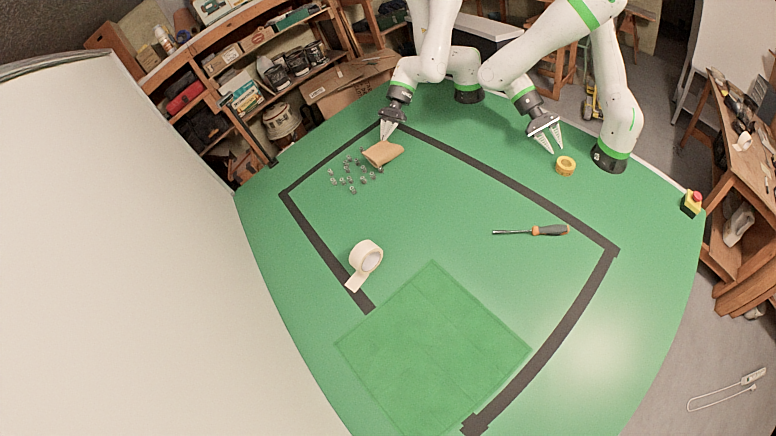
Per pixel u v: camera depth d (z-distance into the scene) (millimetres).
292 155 1251
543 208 692
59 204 181
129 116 536
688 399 444
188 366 276
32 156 135
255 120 2362
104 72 442
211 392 277
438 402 491
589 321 474
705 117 1012
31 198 124
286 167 1204
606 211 609
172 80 1586
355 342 636
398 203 868
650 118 1506
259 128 2437
